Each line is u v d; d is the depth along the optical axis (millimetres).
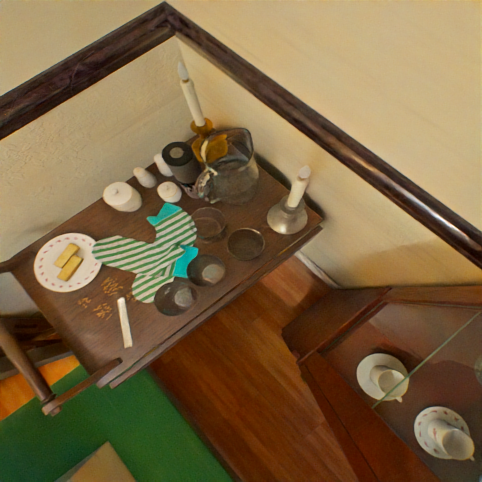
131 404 1015
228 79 563
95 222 693
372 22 271
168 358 1267
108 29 496
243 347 1263
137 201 662
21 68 462
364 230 627
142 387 1029
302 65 383
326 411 413
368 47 293
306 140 520
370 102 345
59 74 496
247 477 1130
